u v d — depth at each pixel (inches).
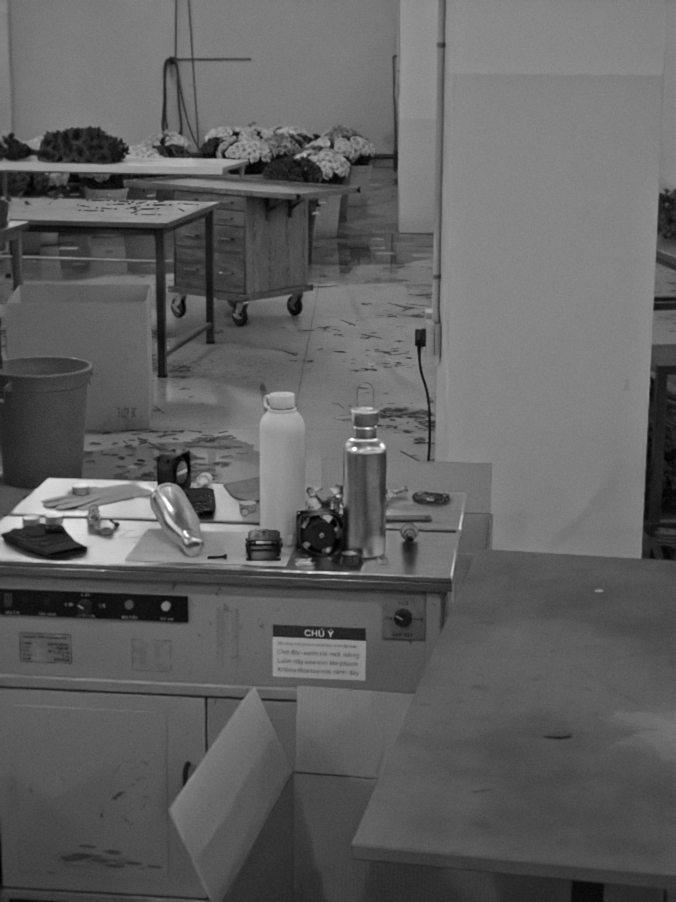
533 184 170.76
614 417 176.00
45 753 129.84
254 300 404.46
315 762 110.78
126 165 444.13
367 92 882.27
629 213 171.26
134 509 139.17
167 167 442.27
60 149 449.52
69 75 882.65
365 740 110.09
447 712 98.07
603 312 173.56
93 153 446.98
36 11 875.65
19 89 884.65
